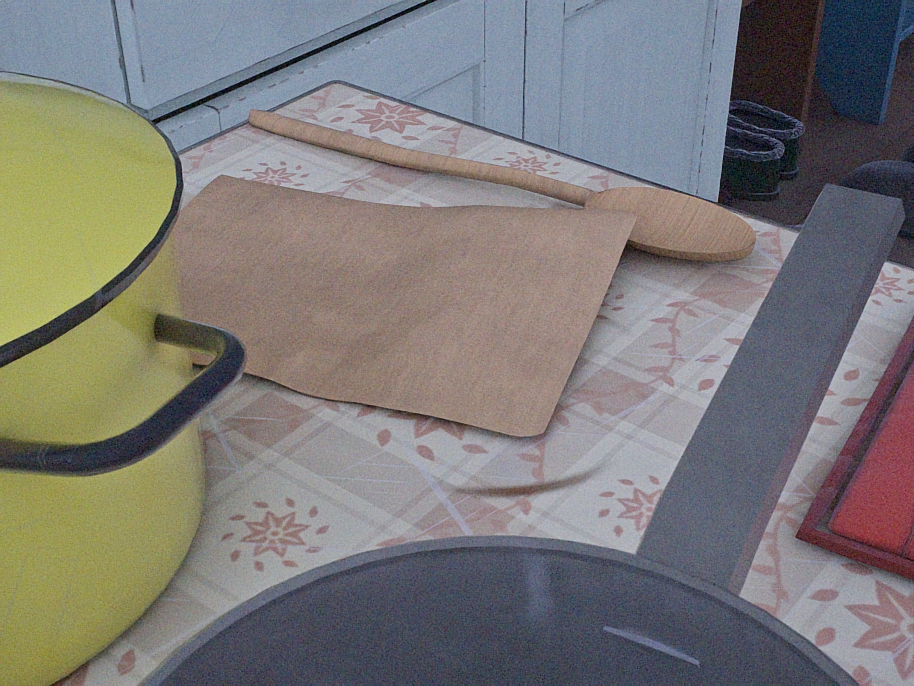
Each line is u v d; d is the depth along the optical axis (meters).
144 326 0.360
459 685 0.312
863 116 2.464
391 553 0.288
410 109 0.703
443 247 0.556
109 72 0.875
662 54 1.415
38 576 0.351
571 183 0.631
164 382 0.378
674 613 0.285
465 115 1.170
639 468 0.455
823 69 2.472
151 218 0.357
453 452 0.463
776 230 0.592
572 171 0.642
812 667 0.263
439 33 1.091
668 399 0.488
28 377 0.323
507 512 0.436
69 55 0.895
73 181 0.356
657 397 0.489
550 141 1.291
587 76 1.306
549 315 0.510
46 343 0.319
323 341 0.515
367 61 1.030
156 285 0.365
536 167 0.645
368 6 1.009
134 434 0.314
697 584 0.280
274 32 0.938
